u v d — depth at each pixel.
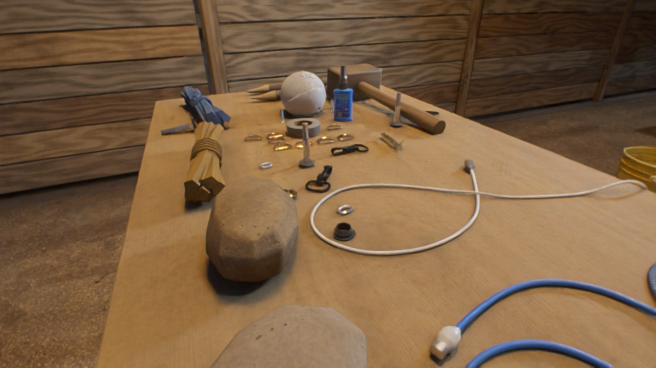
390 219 0.376
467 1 2.587
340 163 0.510
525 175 0.464
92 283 1.389
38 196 2.039
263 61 2.216
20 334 1.171
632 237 0.339
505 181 0.450
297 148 0.563
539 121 3.146
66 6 1.720
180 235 0.356
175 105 0.826
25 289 1.362
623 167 1.589
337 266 0.310
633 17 3.379
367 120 0.693
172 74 2.048
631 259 0.310
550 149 2.553
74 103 1.921
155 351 0.236
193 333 0.249
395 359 0.228
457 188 0.435
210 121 0.627
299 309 0.198
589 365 0.220
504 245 0.332
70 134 1.982
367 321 0.256
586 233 0.346
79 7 1.742
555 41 3.118
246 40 2.120
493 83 3.057
